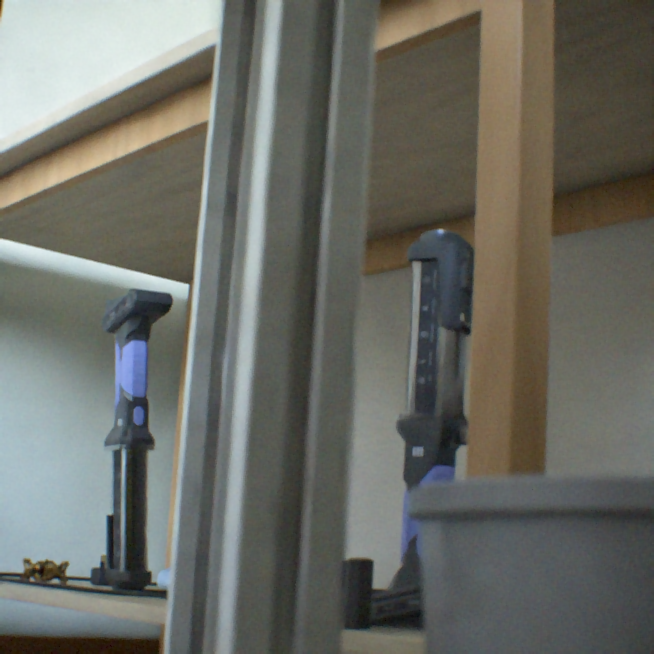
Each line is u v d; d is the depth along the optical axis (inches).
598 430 55.75
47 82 76.92
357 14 17.81
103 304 78.13
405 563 38.65
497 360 30.70
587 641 13.01
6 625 70.76
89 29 79.57
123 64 81.20
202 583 30.62
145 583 51.48
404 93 45.44
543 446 30.75
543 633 13.46
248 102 33.07
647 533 12.75
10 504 71.95
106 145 50.32
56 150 54.05
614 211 53.49
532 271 31.23
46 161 54.66
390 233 64.77
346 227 17.13
